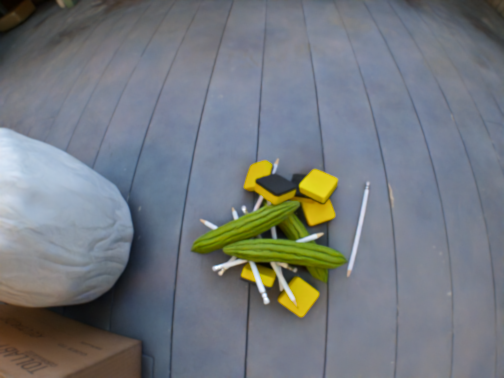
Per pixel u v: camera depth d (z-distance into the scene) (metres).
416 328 0.305
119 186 0.435
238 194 0.417
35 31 0.903
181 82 0.539
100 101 0.541
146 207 0.415
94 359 0.203
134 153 0.464
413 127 0.460
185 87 0.531
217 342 0.320
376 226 0.381
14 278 0.151
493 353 0.257
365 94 0.500
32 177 0.173
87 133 0.499
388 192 0.406
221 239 0.326
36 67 0.692
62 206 0.202
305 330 0.323
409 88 0.508
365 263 0.358
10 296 0.160
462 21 0.696
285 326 0.327
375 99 0.493
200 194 0.420
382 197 0.401
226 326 0.330
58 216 0.195
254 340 0.320
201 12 0.689
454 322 0.298
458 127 0.459
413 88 0.509
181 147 0.462
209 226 0.371
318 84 0.514
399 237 0.370
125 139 0.481
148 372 0.292
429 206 0.388
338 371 0.291
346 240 0.376
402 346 0.295
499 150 0.429
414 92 0.503
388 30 0.618
